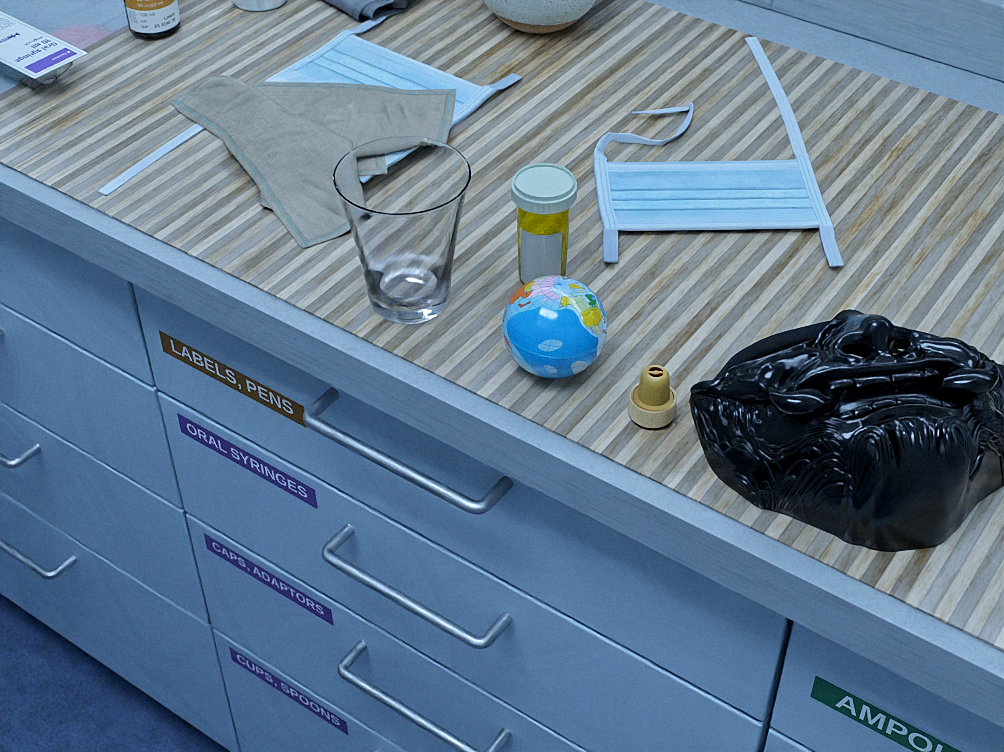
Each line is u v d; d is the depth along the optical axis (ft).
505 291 3.289
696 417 2.839
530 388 3.041
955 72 4.045
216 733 5.326
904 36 4.098
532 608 3.476
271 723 4.936
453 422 3.046
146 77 4.016
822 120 3.839
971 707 2.581
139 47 4.144
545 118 3.849
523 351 2.945
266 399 3.664
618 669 3.402
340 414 3.492
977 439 2.641
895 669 2.647
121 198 3.571
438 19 4.266
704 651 3.149
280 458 3.818
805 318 3.214
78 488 4.761
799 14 4.263
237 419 3.821
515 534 3.333
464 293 3.283
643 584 3.141
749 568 2.733
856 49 4.143
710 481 2.835
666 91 3.953
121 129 3.812
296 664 4.518
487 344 3.148
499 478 3.239
